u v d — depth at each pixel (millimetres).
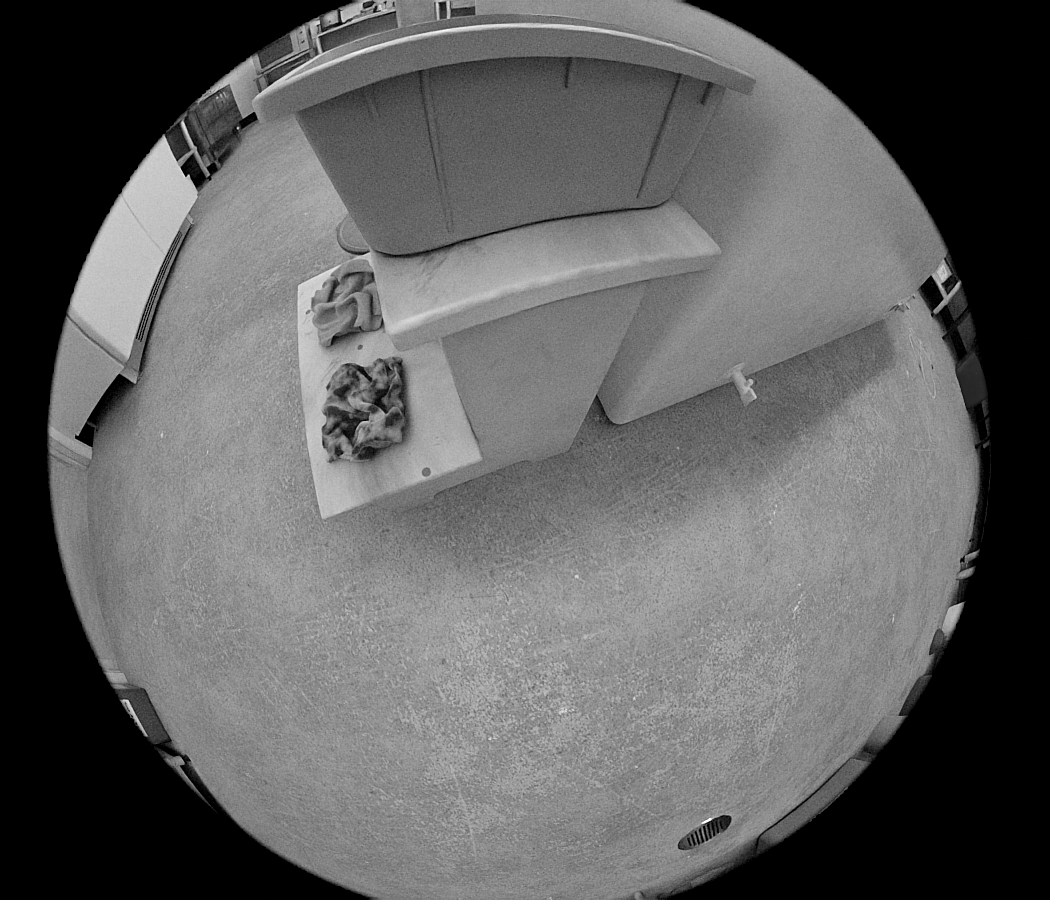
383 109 67
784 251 212
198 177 1346
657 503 611
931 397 705
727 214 190
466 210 129
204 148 946
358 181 96
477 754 476
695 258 156
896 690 380
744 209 174
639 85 76
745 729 463
